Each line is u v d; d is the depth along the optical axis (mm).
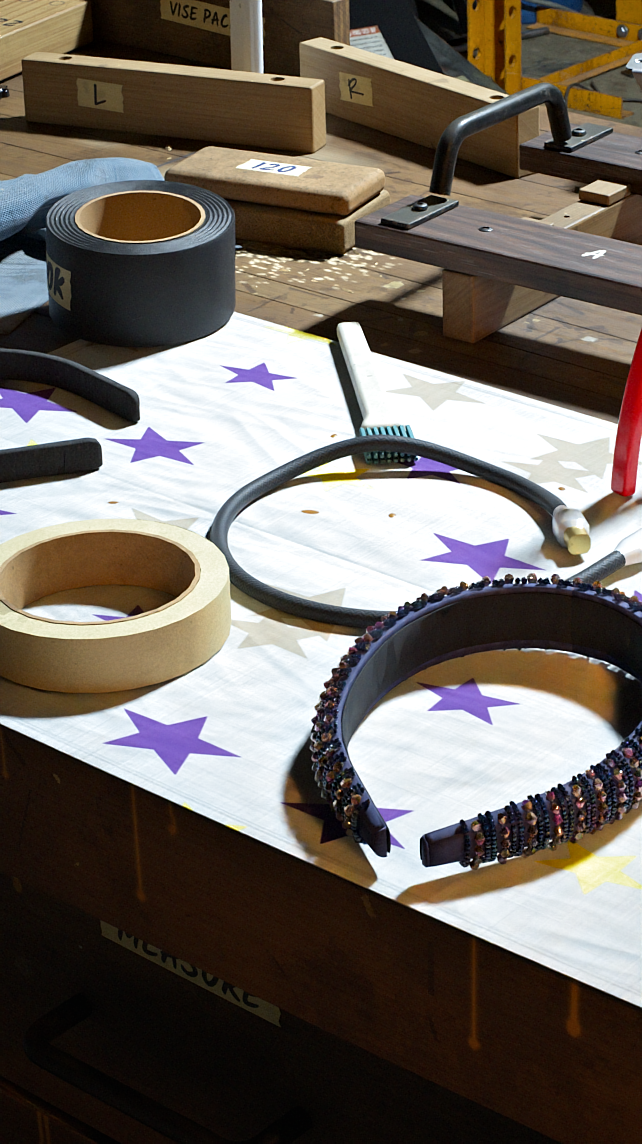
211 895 943
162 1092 1108
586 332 1323
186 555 1057
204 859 938
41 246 1449
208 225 1320
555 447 1197
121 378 1282
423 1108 998
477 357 1296
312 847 907
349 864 897
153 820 949
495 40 4673
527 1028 859
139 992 1091
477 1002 870
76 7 1800
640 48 4923
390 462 1183
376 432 1195
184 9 1768
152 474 1182
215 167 1461
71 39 1803
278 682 1010
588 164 1411
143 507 1151
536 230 1308
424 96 1582
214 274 1314
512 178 1540
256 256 1432
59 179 1449
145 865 962
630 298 1242
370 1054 1007
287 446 1205
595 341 1312
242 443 1209
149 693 1005
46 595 1078
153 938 976
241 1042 1058
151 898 967
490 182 1535
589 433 1210
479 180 1538
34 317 1360
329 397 1254
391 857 900
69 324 1322
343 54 1634
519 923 863
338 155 1586
